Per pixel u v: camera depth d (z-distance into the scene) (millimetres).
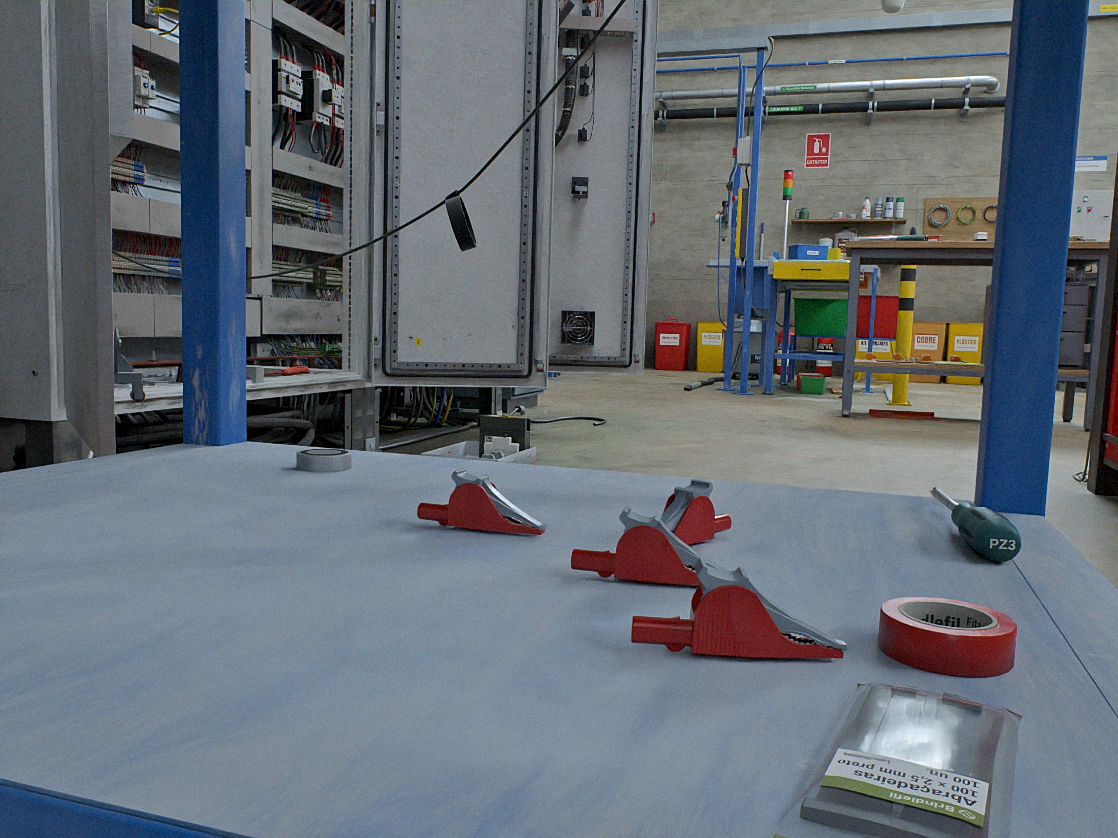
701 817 275
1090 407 3917
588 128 3321
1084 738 338
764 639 402
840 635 445
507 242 2500
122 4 1114
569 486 830
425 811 273
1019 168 747
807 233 8193
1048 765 316
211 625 430
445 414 3299
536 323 2538
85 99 1095
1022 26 738
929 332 7521
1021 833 272
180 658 388
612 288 3385
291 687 361
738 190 5430
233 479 811
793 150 8167
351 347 2413
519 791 287
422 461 949
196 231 996
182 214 999
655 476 901
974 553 622
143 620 434
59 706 337
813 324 6962
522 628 440
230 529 620
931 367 4098
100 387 1080
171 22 2291
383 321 2411
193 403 1017
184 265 1004
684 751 318
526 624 446
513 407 4012
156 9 2107
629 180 3330
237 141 1009
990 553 589
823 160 8096
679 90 8233
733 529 673
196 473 835
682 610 476
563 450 2824
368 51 2375
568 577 531
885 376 7706
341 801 278
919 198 7886
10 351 1508
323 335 2912
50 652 390
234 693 354
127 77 1125
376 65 2338
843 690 376
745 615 400
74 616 437
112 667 376
